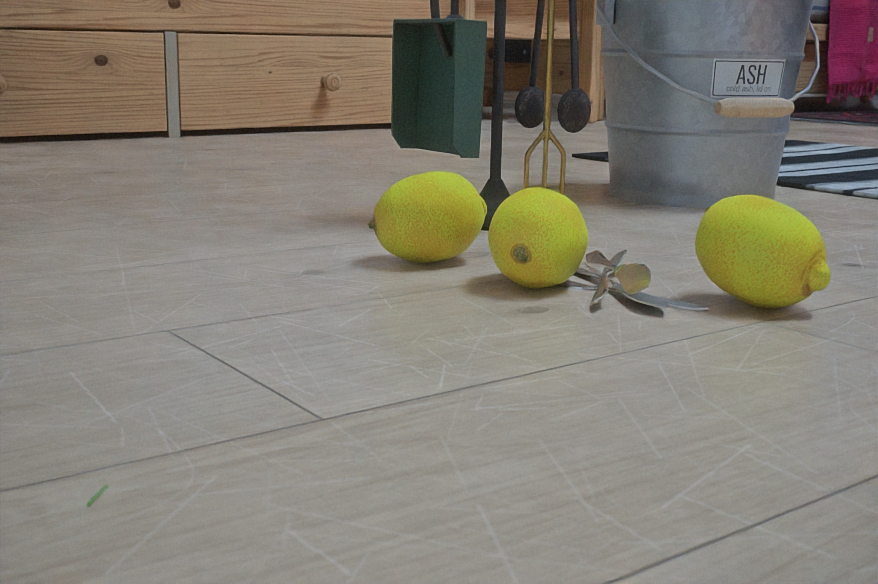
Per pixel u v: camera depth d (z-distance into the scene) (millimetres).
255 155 1650
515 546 380
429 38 1055
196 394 536
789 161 1669
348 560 367
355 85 2133
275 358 599
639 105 1191
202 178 1366
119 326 659
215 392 539
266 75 2012
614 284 772
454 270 840
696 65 1143
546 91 1013
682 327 681
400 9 2159
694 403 536
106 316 682
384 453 463
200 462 450
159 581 351
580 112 1098
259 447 468
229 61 1962
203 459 453
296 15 2023
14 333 640
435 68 1051
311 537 384
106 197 1189
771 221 707
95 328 654
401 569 362
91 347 614
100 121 1841
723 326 685
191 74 1923
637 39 1171
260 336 643
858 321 704
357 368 583
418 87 1077
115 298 730
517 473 444
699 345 640
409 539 383
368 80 2149
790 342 651
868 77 2955
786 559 374
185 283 778
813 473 450
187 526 391
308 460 454
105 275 800
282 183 1333
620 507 413
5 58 1729
